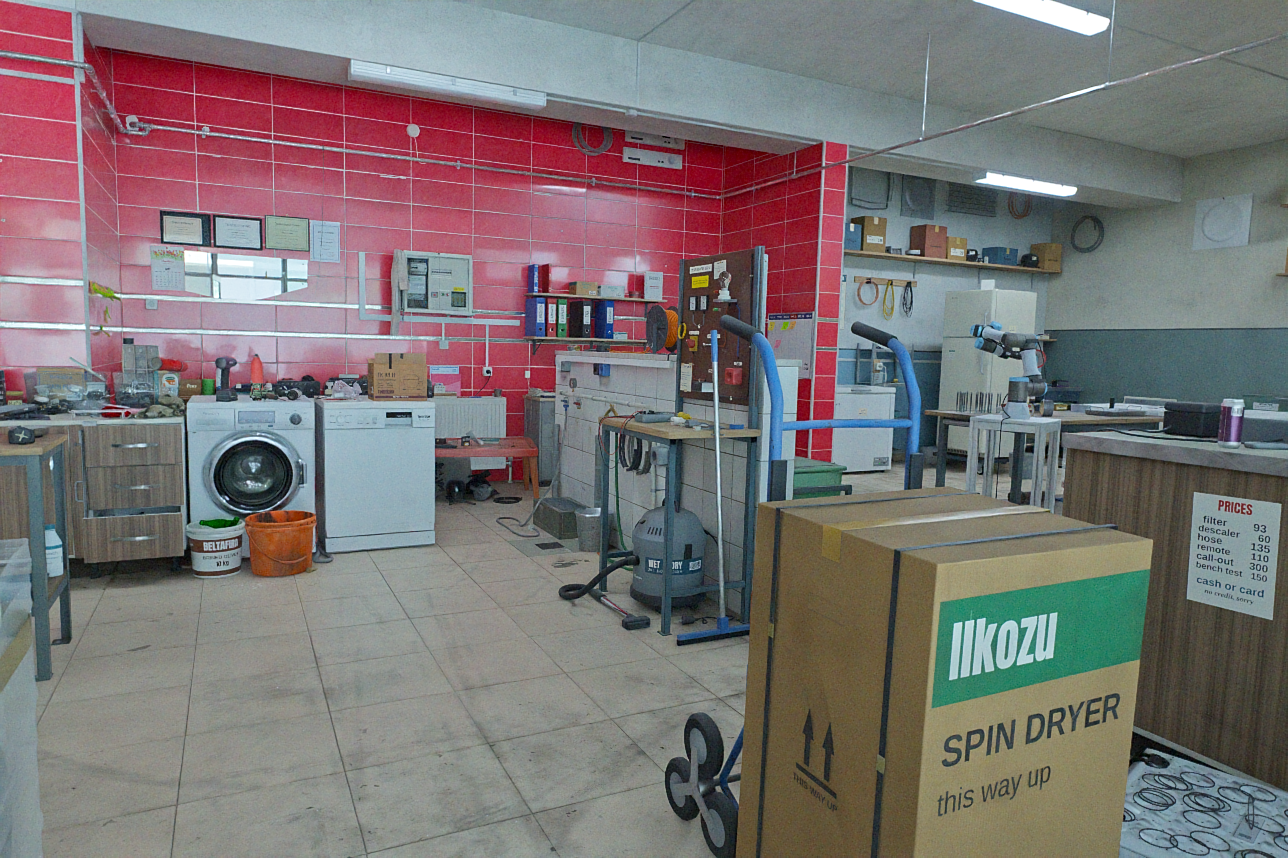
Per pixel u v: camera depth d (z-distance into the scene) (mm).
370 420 4522
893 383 8657
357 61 4881
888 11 5059
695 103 5893
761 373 3469
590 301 6985
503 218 6866
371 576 4113
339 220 6296
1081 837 1530
